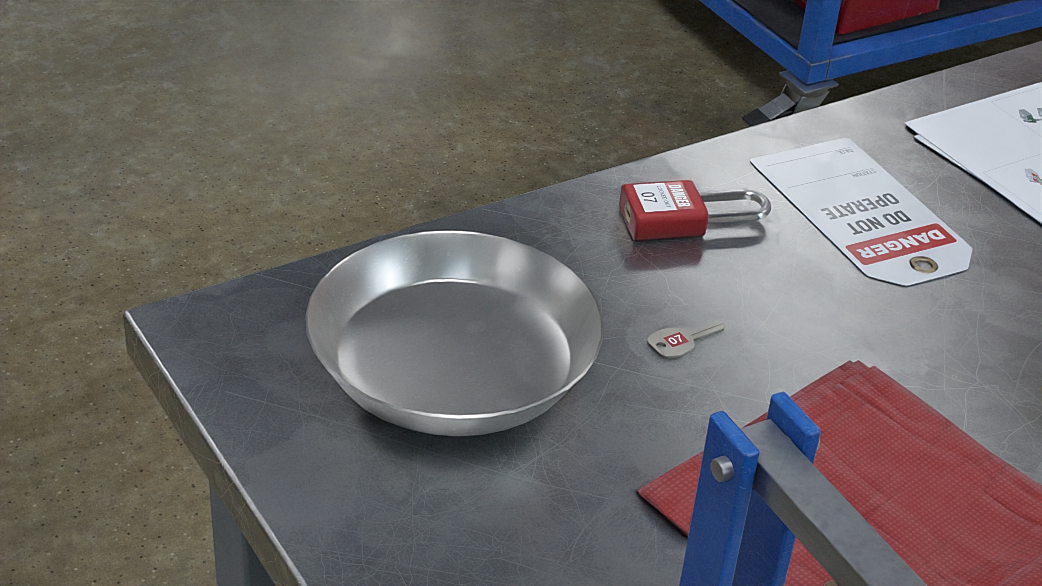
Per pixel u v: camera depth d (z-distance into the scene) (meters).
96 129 2.573
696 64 2.863
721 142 1.043
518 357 0.837
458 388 0.815
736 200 0.991
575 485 0.787
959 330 0.904
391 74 2.767
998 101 1.103
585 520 0.769
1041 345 0.898
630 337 0.880
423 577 0.734
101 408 2.065
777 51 2.613
